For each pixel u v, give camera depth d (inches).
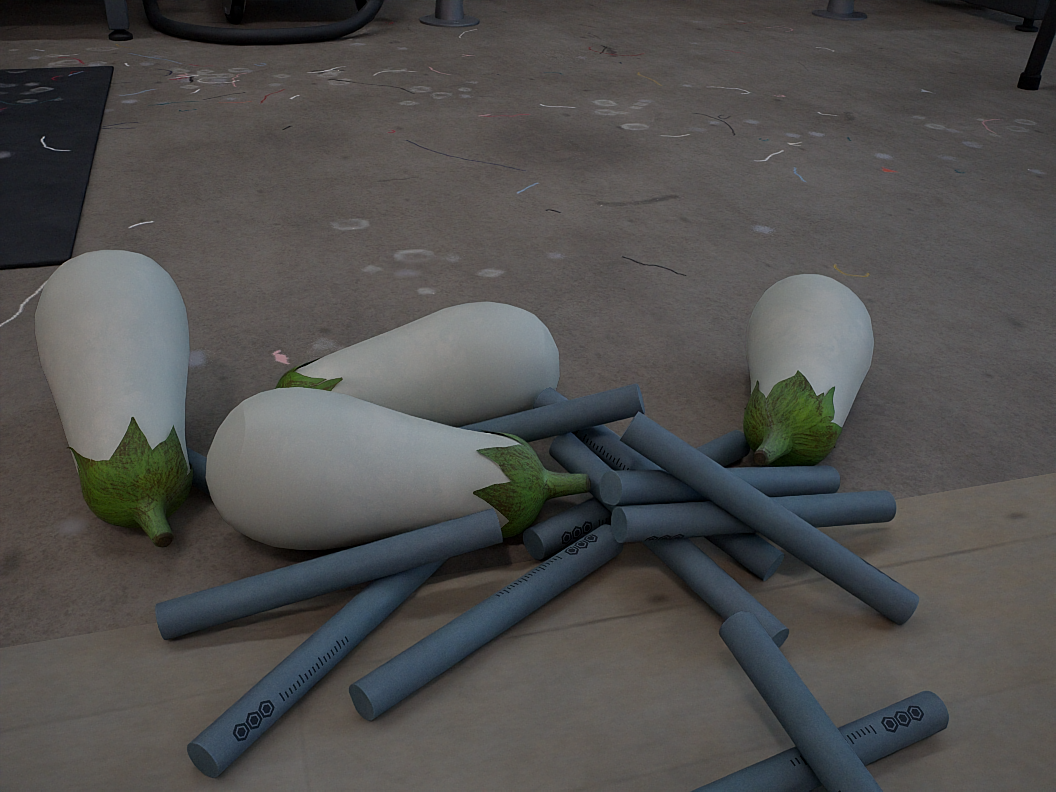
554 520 19.18
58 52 54.43
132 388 19.16
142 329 19.82
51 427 22.47
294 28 57.95
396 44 59.11
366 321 27.60
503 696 16.17
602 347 26.77
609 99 49.67
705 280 30.85
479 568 18.86
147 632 17.11
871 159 42.54
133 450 18.42
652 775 14.95
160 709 15.68
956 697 16.49
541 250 32.46
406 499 18.02
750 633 15.42
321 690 16.14
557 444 20.20
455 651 16.36
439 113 46.30
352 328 27.20
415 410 21.02
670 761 15.18
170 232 32.66
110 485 18.24
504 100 48.76
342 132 43.12
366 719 15.61
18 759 14.76
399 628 17.42
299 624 17.41
